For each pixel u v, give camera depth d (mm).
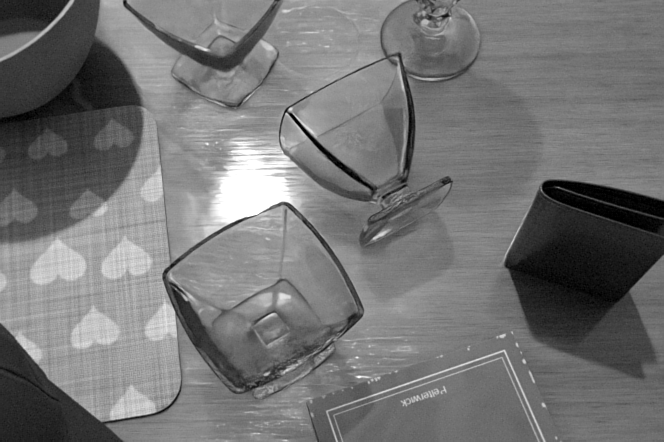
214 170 602
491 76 632
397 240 577
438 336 549
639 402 529
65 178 598
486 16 656
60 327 551
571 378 536
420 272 567
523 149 606
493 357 526
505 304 557
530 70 634
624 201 479
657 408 527
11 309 557
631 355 542
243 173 601
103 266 569
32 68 521
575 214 472
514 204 588
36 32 648
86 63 642
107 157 604
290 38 649
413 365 524
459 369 523
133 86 633
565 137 610
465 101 624
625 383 534
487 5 660
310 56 642
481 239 577
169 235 581
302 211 588
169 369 539
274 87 631
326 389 535
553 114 618
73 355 543
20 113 588
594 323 551
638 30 648
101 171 600
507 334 532
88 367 540
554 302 557
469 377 521
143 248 574
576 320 552
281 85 632
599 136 610
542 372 538
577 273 537
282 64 639
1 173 600
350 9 660
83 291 562
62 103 627
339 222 584
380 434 507
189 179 599
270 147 609
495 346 529
